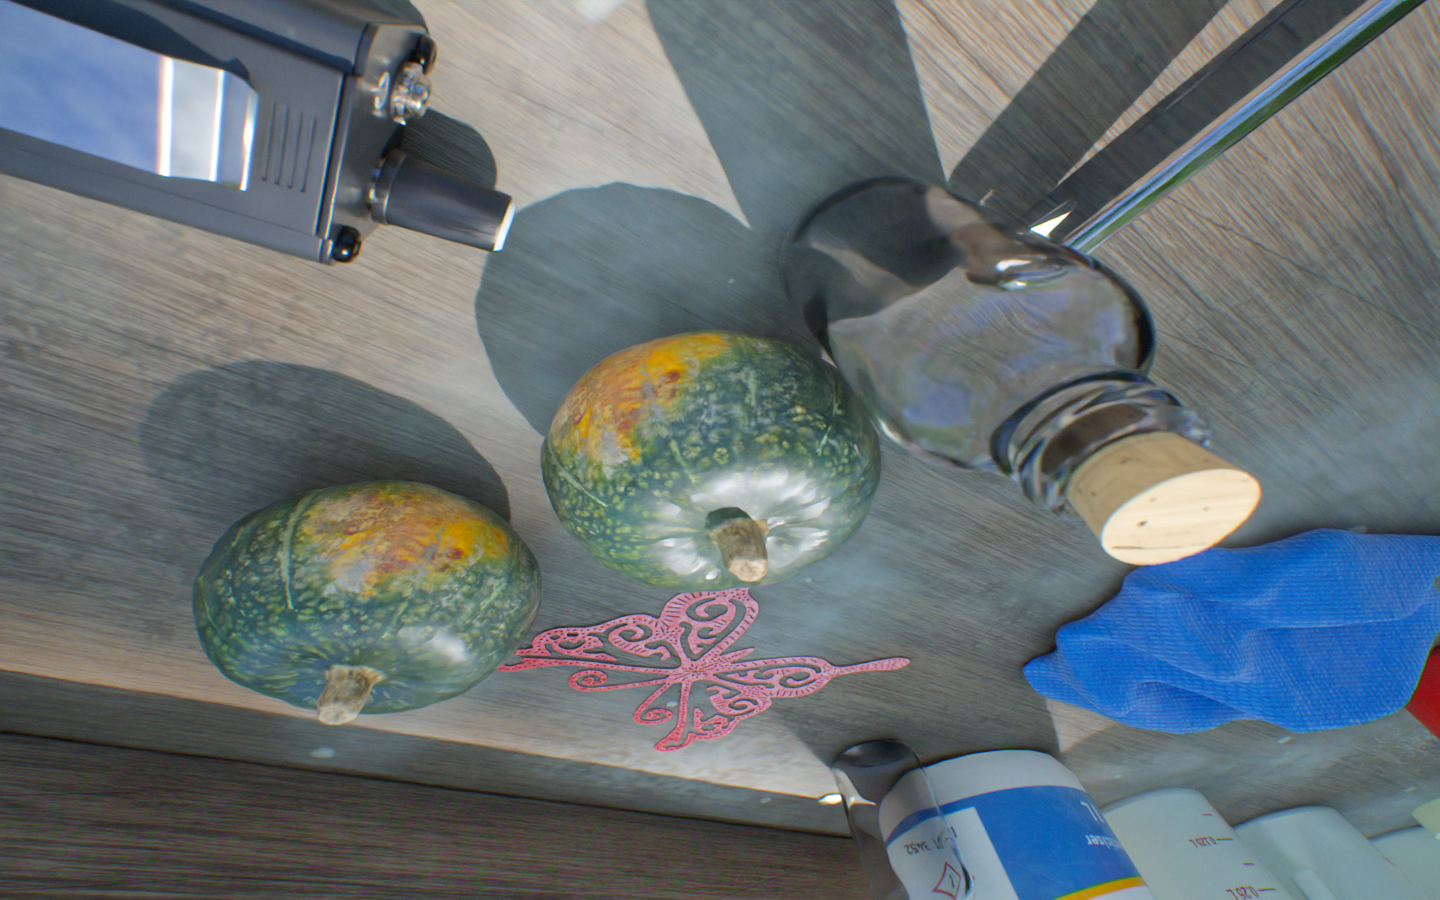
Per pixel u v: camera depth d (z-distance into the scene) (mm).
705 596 220
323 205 94
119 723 224
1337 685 239
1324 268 167
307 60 83
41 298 131
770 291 151
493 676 235
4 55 74
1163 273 162
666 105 123
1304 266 166
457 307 143
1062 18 122
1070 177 136
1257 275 166
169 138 82
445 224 115
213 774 240
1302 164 148
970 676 282
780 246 144
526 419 165
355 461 166
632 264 142
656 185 132
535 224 134
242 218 96
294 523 141
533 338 151
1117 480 67
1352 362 190
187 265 130
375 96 95
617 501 125
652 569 139
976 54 124
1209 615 235
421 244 134
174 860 216
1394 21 102
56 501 162
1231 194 150
